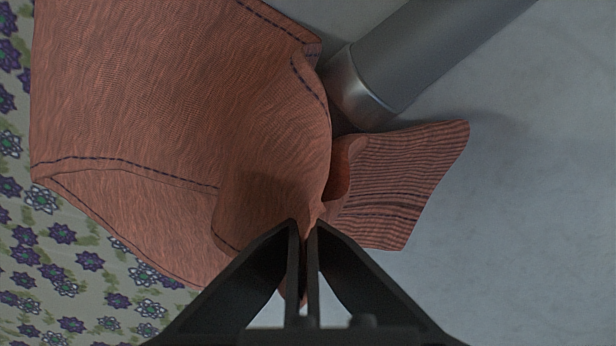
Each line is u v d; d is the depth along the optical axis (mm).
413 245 191
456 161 167
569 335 220
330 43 145
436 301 210
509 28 140
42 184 172
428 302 210
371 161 145
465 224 184
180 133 145
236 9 136
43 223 192
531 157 165
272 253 115
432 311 214
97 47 137
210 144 145
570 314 211
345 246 109
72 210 187
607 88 149
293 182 113
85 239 196
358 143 131
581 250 189
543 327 217
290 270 95
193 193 161
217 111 141
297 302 92
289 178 114
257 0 136
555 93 151
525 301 207
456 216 181
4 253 204
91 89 142
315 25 142
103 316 225
